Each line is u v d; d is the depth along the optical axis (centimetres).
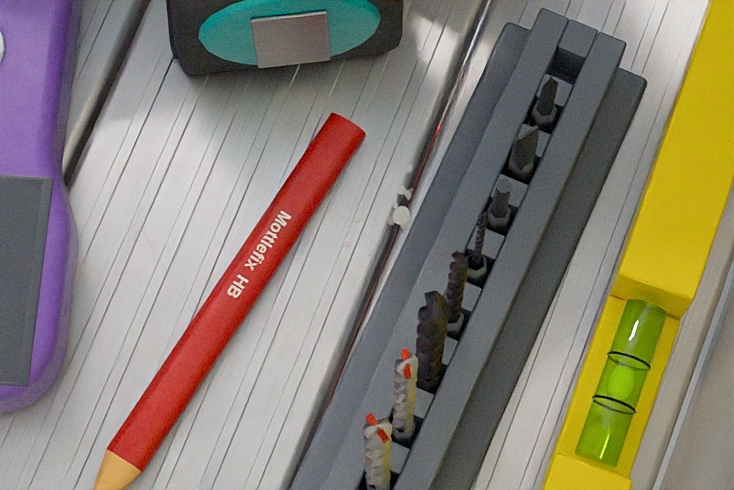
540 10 59.2
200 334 58.2
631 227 57.1
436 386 57.2
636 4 61.9
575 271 59.6
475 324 56.6
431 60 61.4
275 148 60.7
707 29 56.2
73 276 58.7
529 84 58.6
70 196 60.3
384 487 54.5
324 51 59.3
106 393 58.6
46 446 58.1
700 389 99.6
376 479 53.3
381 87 61.2
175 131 60.7
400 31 59.8
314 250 59.8
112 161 60.6
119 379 58.7
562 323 59.1
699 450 88.3
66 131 60.8
